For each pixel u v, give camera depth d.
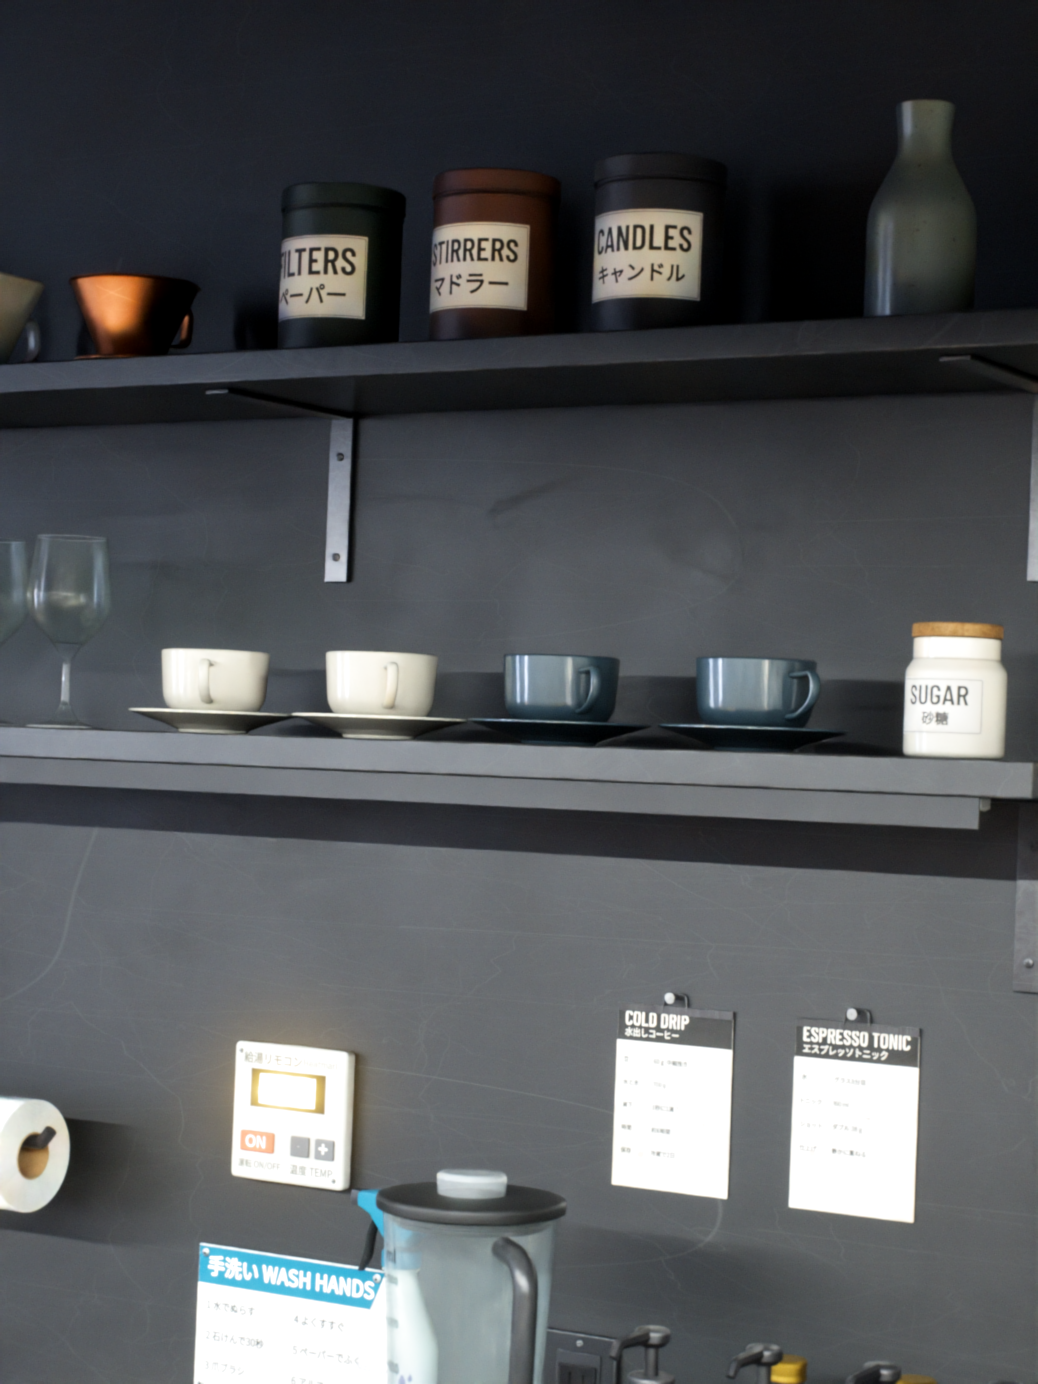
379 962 2.452
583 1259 2.334
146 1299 2.571
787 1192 2.239
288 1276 2.482
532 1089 2.366
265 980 2.515
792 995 2.244
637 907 2.320
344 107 2.509
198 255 2.588
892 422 2.218
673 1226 2.291
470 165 2.436
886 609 2.215
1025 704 2.151
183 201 2.600
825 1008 2.228
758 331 2.045
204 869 2.556
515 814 2.386
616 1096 2.321
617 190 2.171
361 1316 2.440
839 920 2.225
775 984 2.252
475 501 2.419
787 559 2.262
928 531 2.199
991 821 2.162
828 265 2.253
